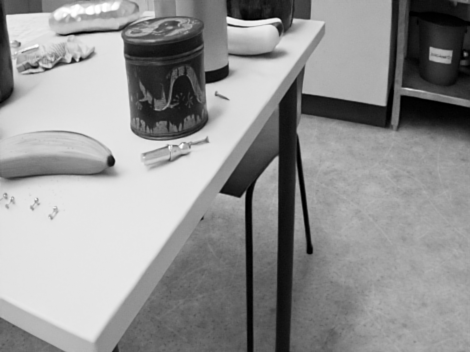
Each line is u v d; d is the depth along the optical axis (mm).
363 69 2227
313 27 920
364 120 2394
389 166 2050
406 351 1228
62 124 596
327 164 2087
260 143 1224
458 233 1632
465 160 2062
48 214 429
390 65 2289
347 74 2272
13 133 584
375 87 2234
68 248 387
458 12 2434
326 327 1332
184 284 1511
